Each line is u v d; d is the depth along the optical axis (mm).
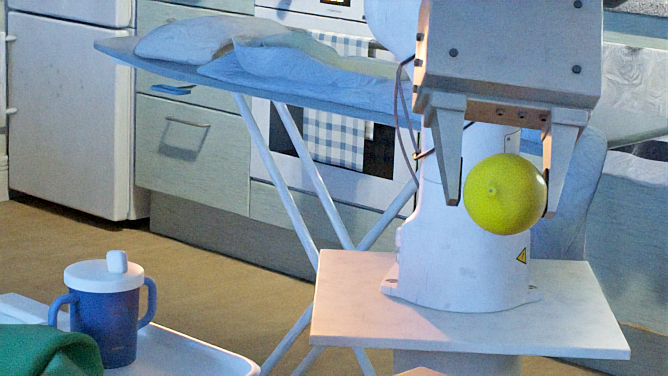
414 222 1756
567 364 3748
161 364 1465
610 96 3417
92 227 4799
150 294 1500
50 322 1414
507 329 1677
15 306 1604
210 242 4602
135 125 4699
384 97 2258
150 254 4532
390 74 2521
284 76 2355
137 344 1517
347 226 4123
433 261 1737
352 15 3999
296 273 4372
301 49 2507
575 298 1798
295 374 2786
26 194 5163
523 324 1696
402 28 1688
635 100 3386
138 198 4763
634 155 3400
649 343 3605
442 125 1028
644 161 3371
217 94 4395
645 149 3366
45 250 4528
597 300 1794
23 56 4909
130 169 4728
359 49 3912
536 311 1744
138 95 4631
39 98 4883
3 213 4920
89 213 4802
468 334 1655
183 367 1460
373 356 3747
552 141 1032
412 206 3953
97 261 1475
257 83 2405
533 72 1034
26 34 4882
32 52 4874
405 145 3939
